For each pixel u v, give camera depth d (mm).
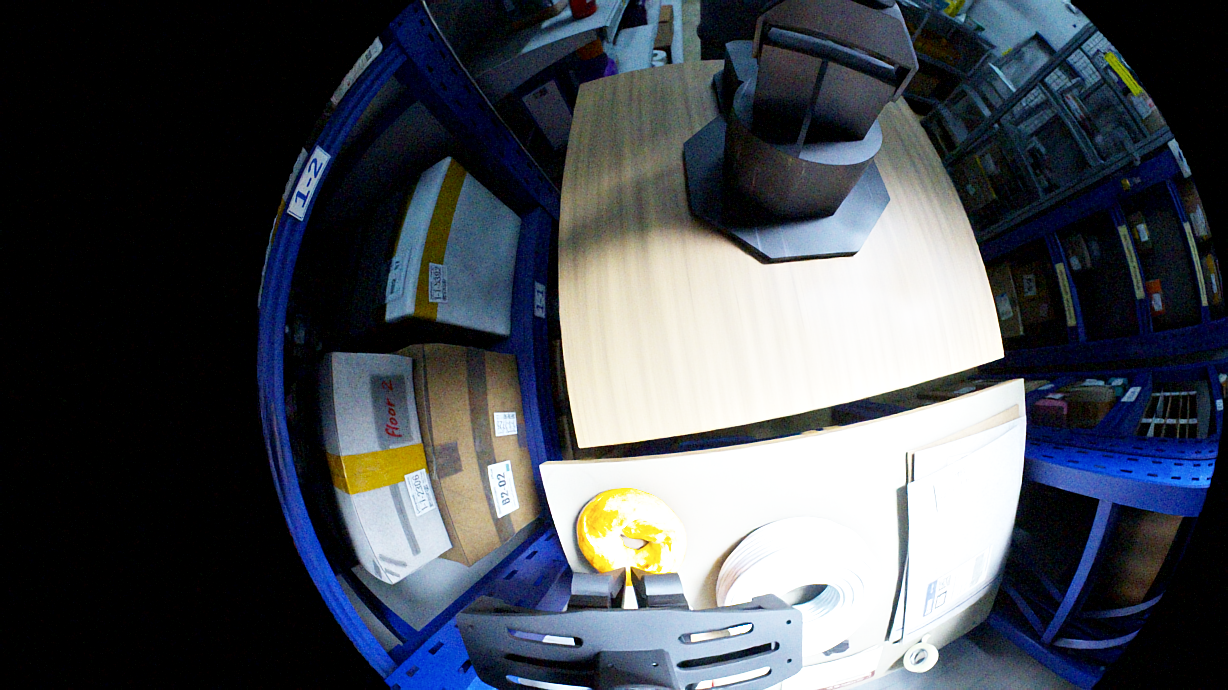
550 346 682
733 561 232
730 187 234
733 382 231
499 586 172
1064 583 207
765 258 239
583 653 59
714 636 245
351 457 97
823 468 271
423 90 103
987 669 181
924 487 263
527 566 221
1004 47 499
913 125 276
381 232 211
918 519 260
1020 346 1194
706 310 234
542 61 250
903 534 273
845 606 207
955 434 282
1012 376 938
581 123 238
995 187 941
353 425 111
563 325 222
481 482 309
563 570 230
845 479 272
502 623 51
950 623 268
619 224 233
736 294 237
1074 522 411
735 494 262
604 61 369
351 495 80
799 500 267
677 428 225
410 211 221
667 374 227
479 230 355
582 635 63
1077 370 840
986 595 277
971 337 255
